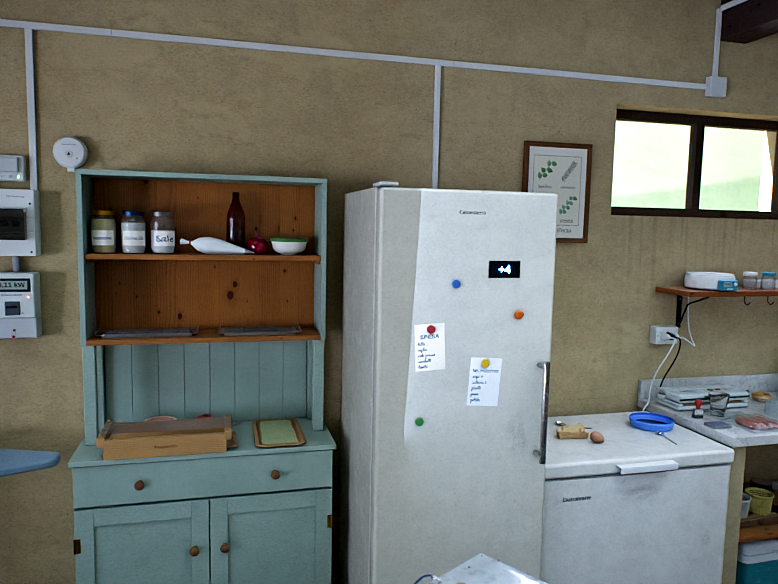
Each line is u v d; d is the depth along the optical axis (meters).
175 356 2.499
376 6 2.572
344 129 2.591
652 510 2.402
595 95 2.861
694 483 2.439
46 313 2.380
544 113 2.808
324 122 2.567
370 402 2.078
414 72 2.641
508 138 2.777
